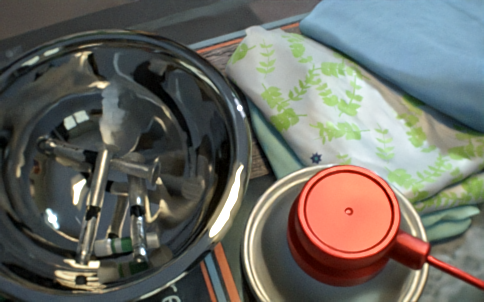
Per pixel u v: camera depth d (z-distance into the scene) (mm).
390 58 511
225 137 444
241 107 437
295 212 252
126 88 507
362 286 253
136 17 619
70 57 478
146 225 496
